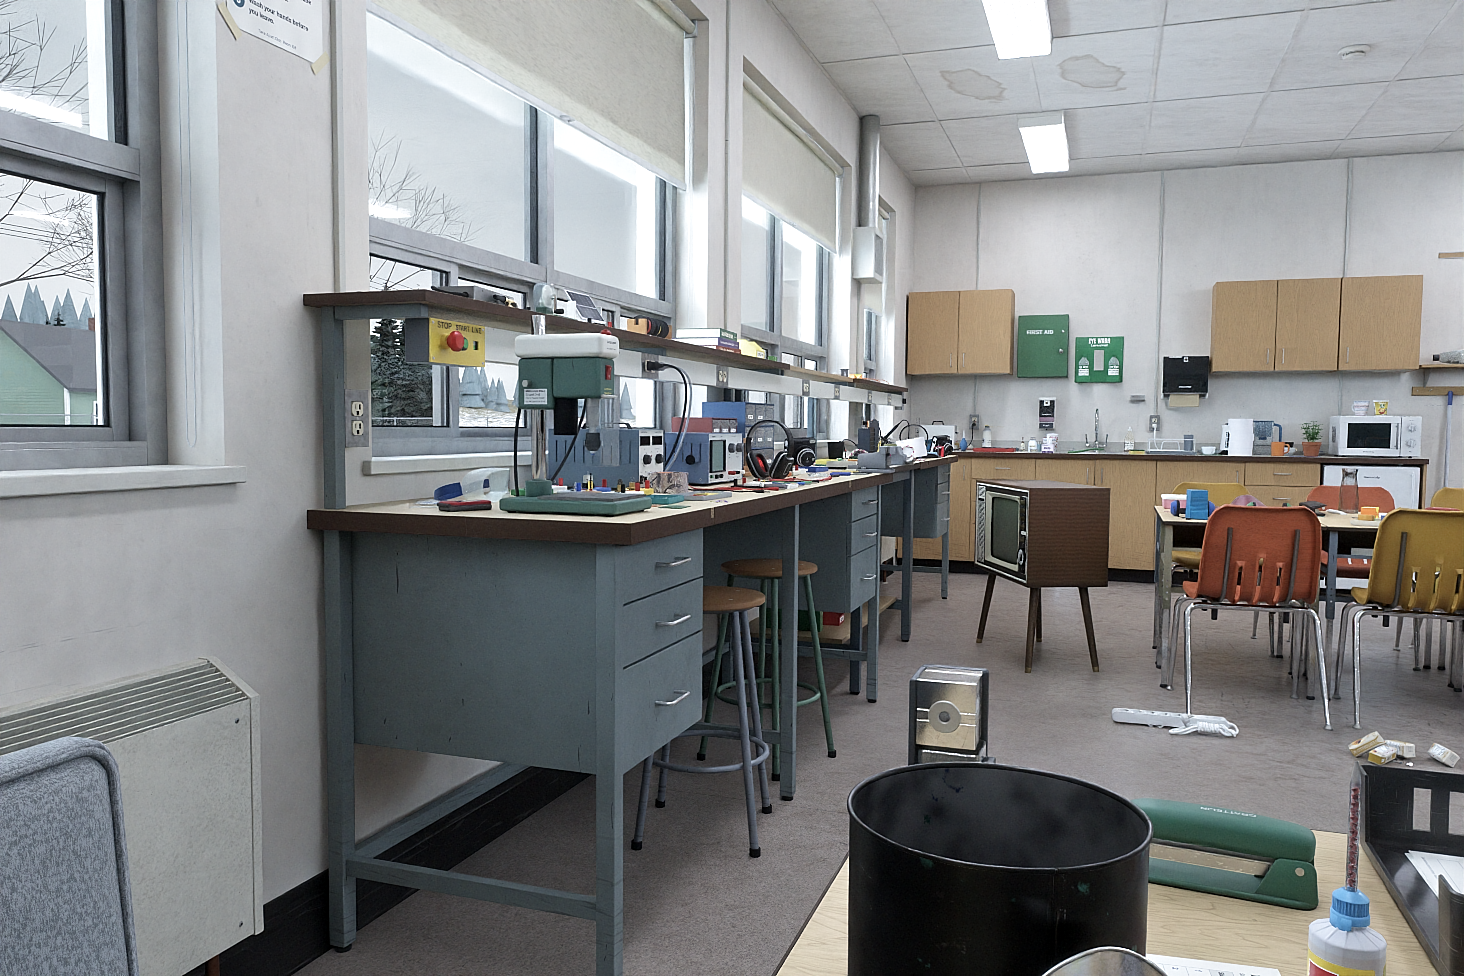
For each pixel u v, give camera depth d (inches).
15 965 20.56
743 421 152.73
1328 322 280.95
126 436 74.50
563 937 87.35
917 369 317.68
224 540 74.49
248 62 75.35
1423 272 283.79
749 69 181.57
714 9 161.41
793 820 113.70
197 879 67.43
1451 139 269.48
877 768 131.27
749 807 104.16
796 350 227.90
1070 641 210.80
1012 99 239.35
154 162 74.21
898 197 302.60
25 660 60.99
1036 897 12.45
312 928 83.14
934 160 294.47
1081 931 12.56
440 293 79.15
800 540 147.40
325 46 82.60
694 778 126.97
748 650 112.75
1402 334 275.47
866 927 13.72
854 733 146.19
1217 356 290.28
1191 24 193.89
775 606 128.20
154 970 64.54
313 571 82.95
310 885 83.13
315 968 82.09
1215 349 290.35
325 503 82.61
